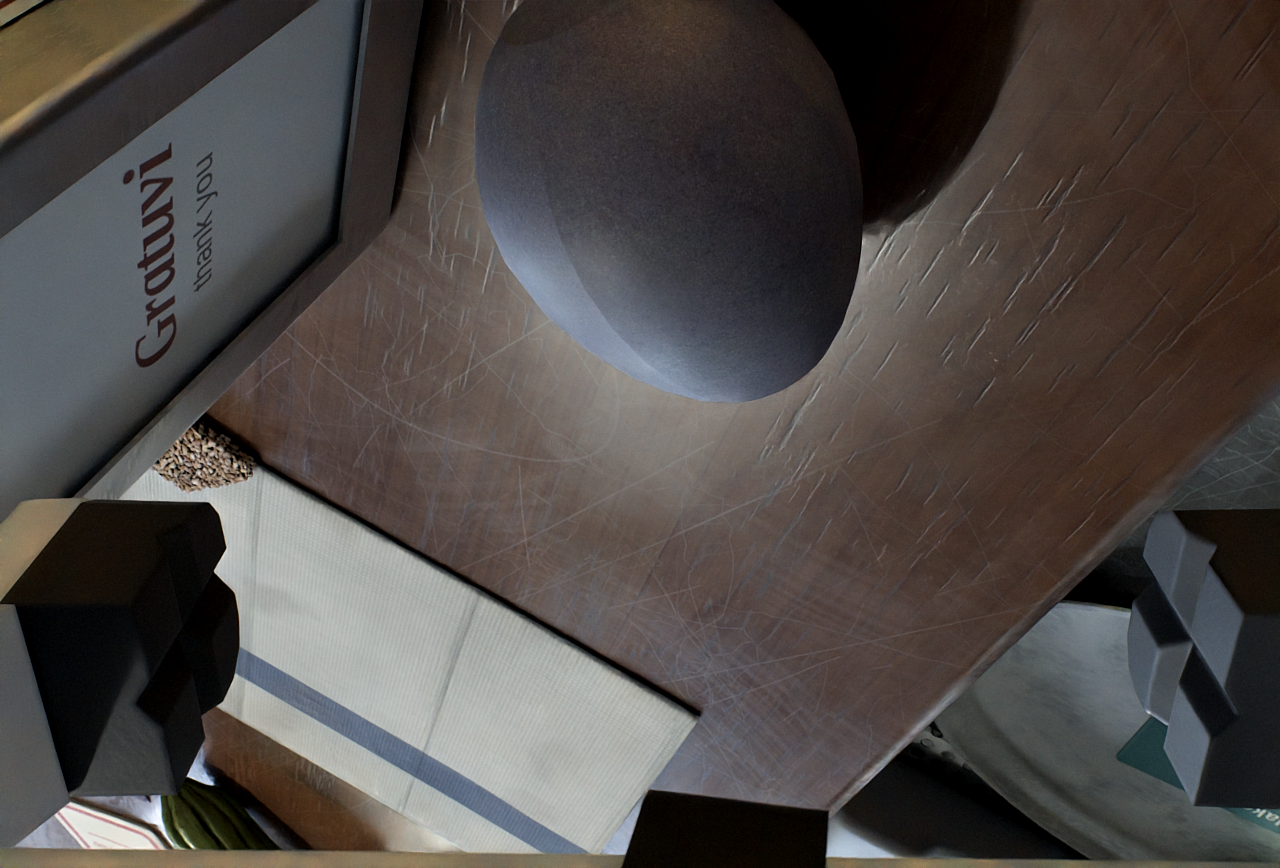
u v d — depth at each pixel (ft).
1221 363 0.717
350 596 1.309
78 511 0.324
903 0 0.652
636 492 1.013
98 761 0.310
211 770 1.861
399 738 1.492
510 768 1.421
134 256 0.630
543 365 0.957
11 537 0.313
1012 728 1.969
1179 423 0.756
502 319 0.942
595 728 1.274
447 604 1.242
